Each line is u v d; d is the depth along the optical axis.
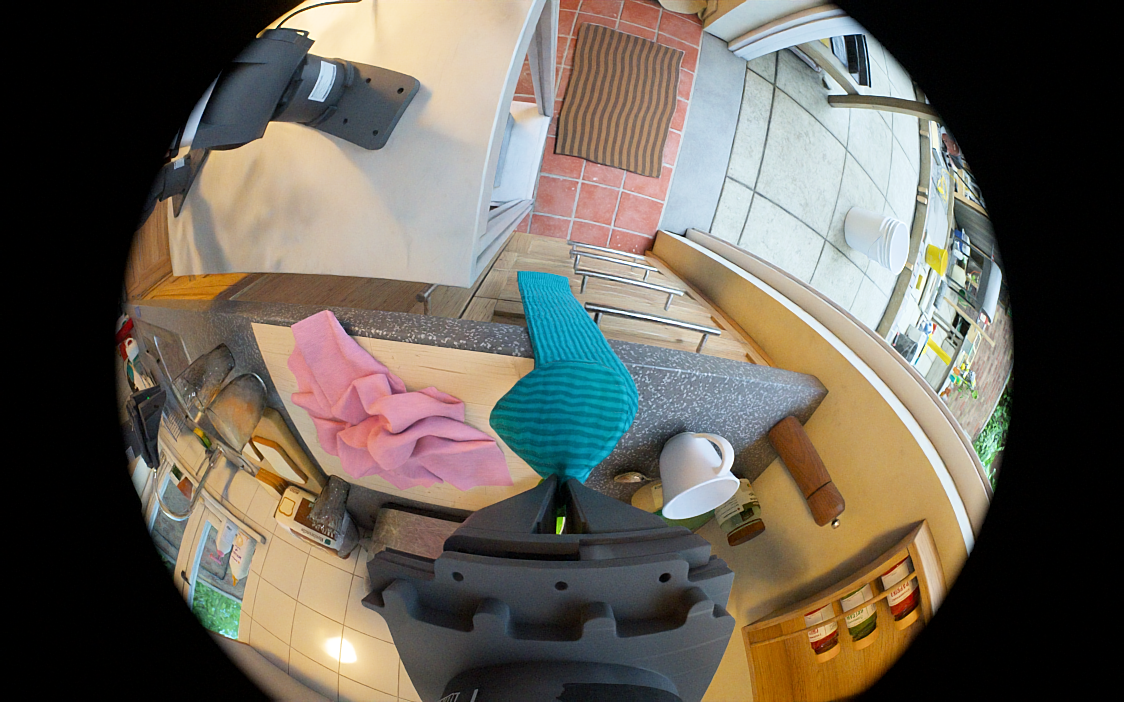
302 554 0.377
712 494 0.282
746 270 0.663
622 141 0.799
